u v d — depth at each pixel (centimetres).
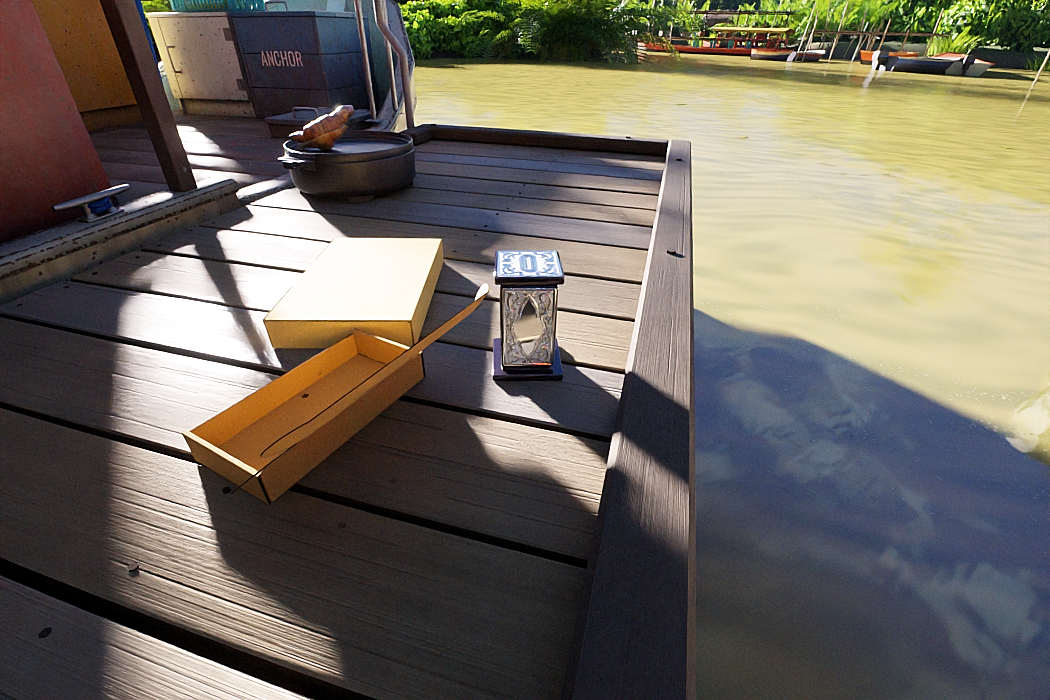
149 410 56.9
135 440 53.2
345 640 35.9
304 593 38.9
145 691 32.6
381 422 56.0
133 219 101.5
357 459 51.1
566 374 64.3
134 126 222.6
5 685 32.5
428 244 88.8
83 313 76.0
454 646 35.7
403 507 46.1
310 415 56.5
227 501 46.3
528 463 51.1
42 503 45.5
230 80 233.7
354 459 51.1
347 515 45.2
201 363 65.0
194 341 69.6
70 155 107.1
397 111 204.1
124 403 57.9
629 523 39.0
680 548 37.1
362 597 38.7
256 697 32.5
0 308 77.1
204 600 38.1
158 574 39.9
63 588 39.5
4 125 95.0
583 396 60.5
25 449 51.3
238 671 34.2
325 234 106.1
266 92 231.8
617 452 45.5
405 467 50.3
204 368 64.1
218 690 32.8
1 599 37.6
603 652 30.8
